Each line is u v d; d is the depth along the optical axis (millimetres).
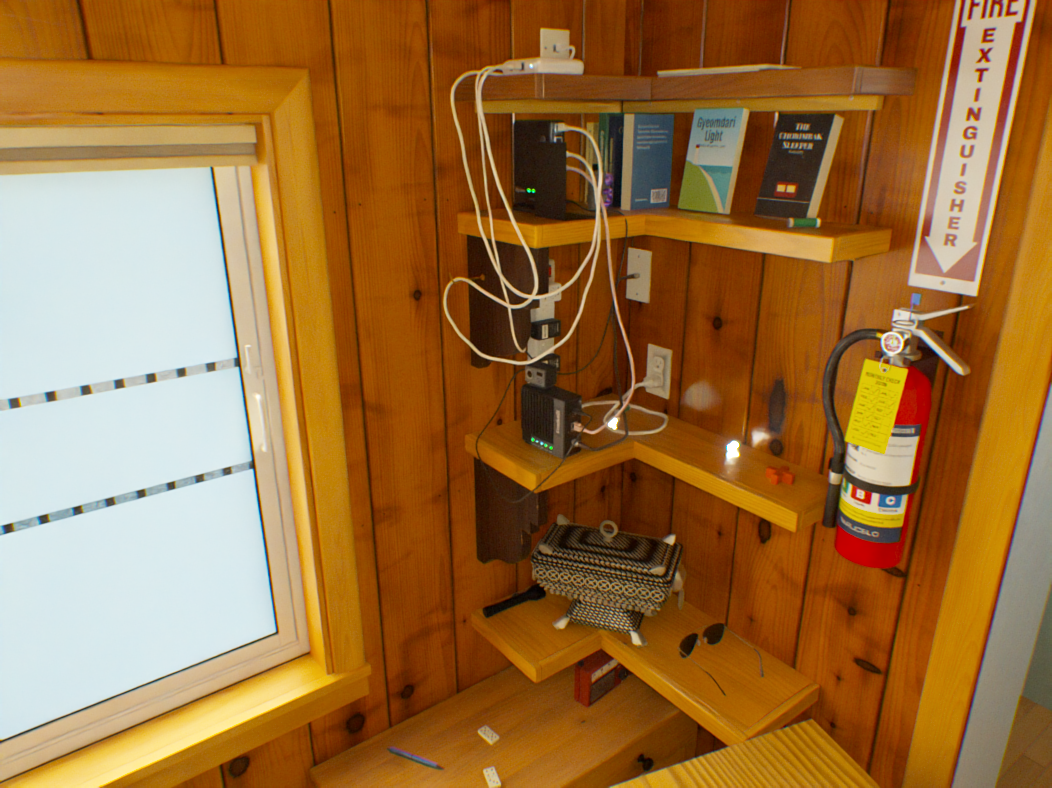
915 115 1149
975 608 1222
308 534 1451
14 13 971
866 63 1192
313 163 1238
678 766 1253
